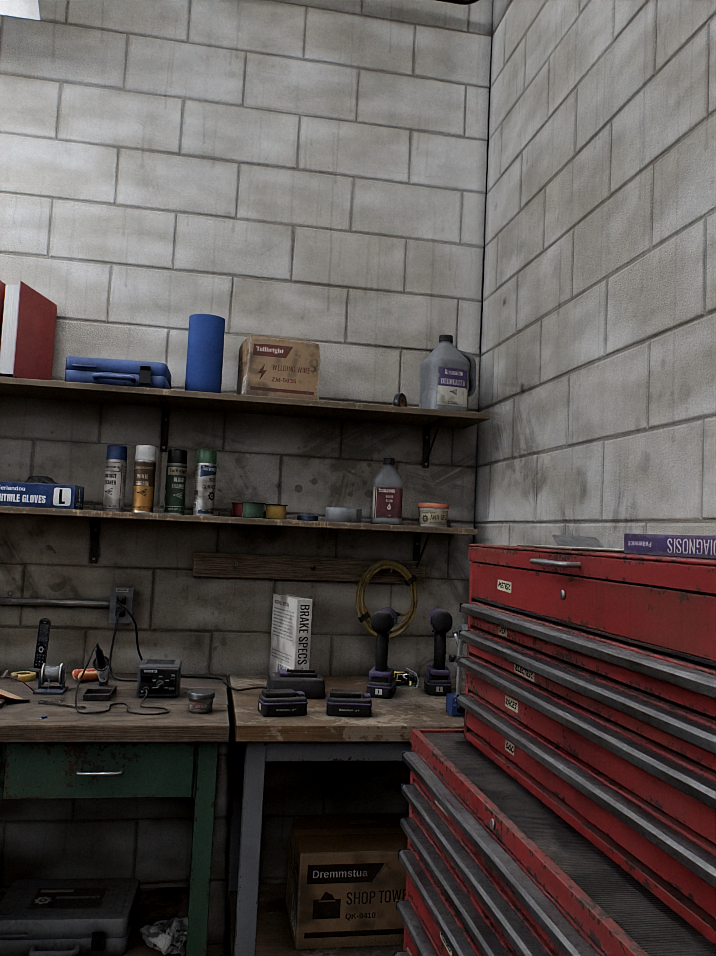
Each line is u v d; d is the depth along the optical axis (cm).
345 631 279.5
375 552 283.1
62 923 213.6
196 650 269.8
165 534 270.3
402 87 295.5
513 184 271.0
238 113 283.8
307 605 251.9
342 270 287.1
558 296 229.7
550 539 225.1
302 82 288.8
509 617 140.2
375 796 277.8
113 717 202.6
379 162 292.1
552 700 124.9
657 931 86.7
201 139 280.8
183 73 281.1
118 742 198.3
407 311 290.6
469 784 133.3
